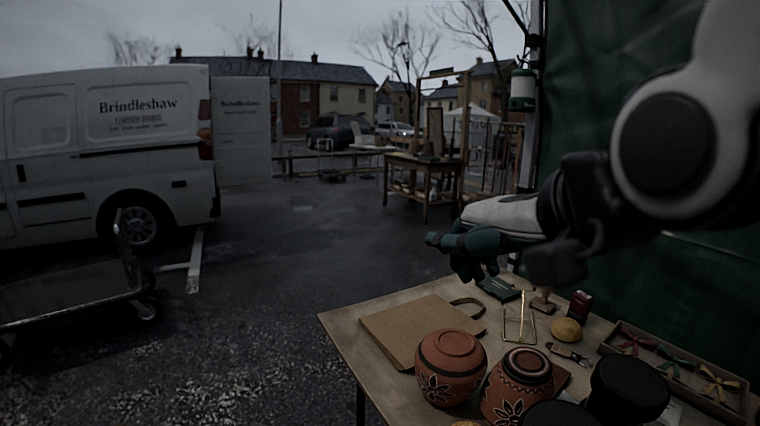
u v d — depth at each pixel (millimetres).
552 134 845
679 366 424
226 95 2715
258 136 3001
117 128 2078
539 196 189
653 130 94
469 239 248
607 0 602
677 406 345
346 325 633
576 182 149
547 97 836
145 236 2423
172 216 2499
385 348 544
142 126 2191
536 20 801
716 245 470
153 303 1552
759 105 58
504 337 588
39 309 1088
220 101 2701
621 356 351
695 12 425
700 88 76
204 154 2521
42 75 1672
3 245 1685
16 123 1593
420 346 427
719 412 297
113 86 2009
